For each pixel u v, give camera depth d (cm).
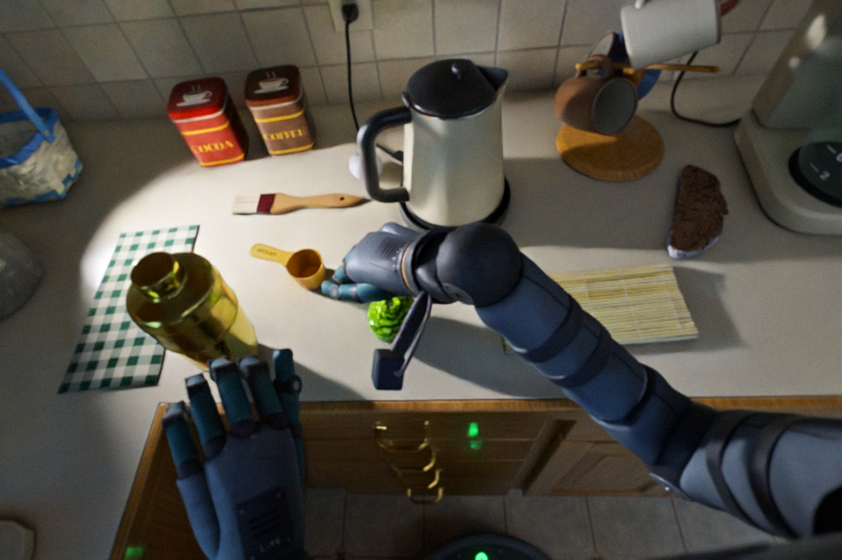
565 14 78.7
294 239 75.0
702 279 63.9
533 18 79.3
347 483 110.6
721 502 31.7
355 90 91.7
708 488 32.3
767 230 67.4
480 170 62.3
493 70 60.8
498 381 58.6
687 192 71.8
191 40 83.9
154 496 57.3
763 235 67.0
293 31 82.1
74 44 85.0
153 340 66.5
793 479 25.2
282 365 36.1
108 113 97.5
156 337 48.2
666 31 53.8
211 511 30.2
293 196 79.3
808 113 69.7
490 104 56.4
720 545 121.4
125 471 56.7
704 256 65.9
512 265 32.7
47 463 58.2
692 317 60.9
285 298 68.8
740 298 61.8
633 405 36.7
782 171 67.9
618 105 70.0
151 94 93.4
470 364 60.2
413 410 57.6
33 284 73.6
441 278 34.2
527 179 77.5
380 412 58.0
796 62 65.4
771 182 67.5
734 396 54.9
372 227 74.9
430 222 70.2
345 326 65.1
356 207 77.7
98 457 58.0
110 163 90.5
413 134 60.5
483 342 61.7
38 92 93.6
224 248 75.4
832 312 59.5
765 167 69.1
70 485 56.4
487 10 78.4
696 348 58.5
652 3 54.2
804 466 24.8
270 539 30.7
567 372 35.5
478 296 32.9
